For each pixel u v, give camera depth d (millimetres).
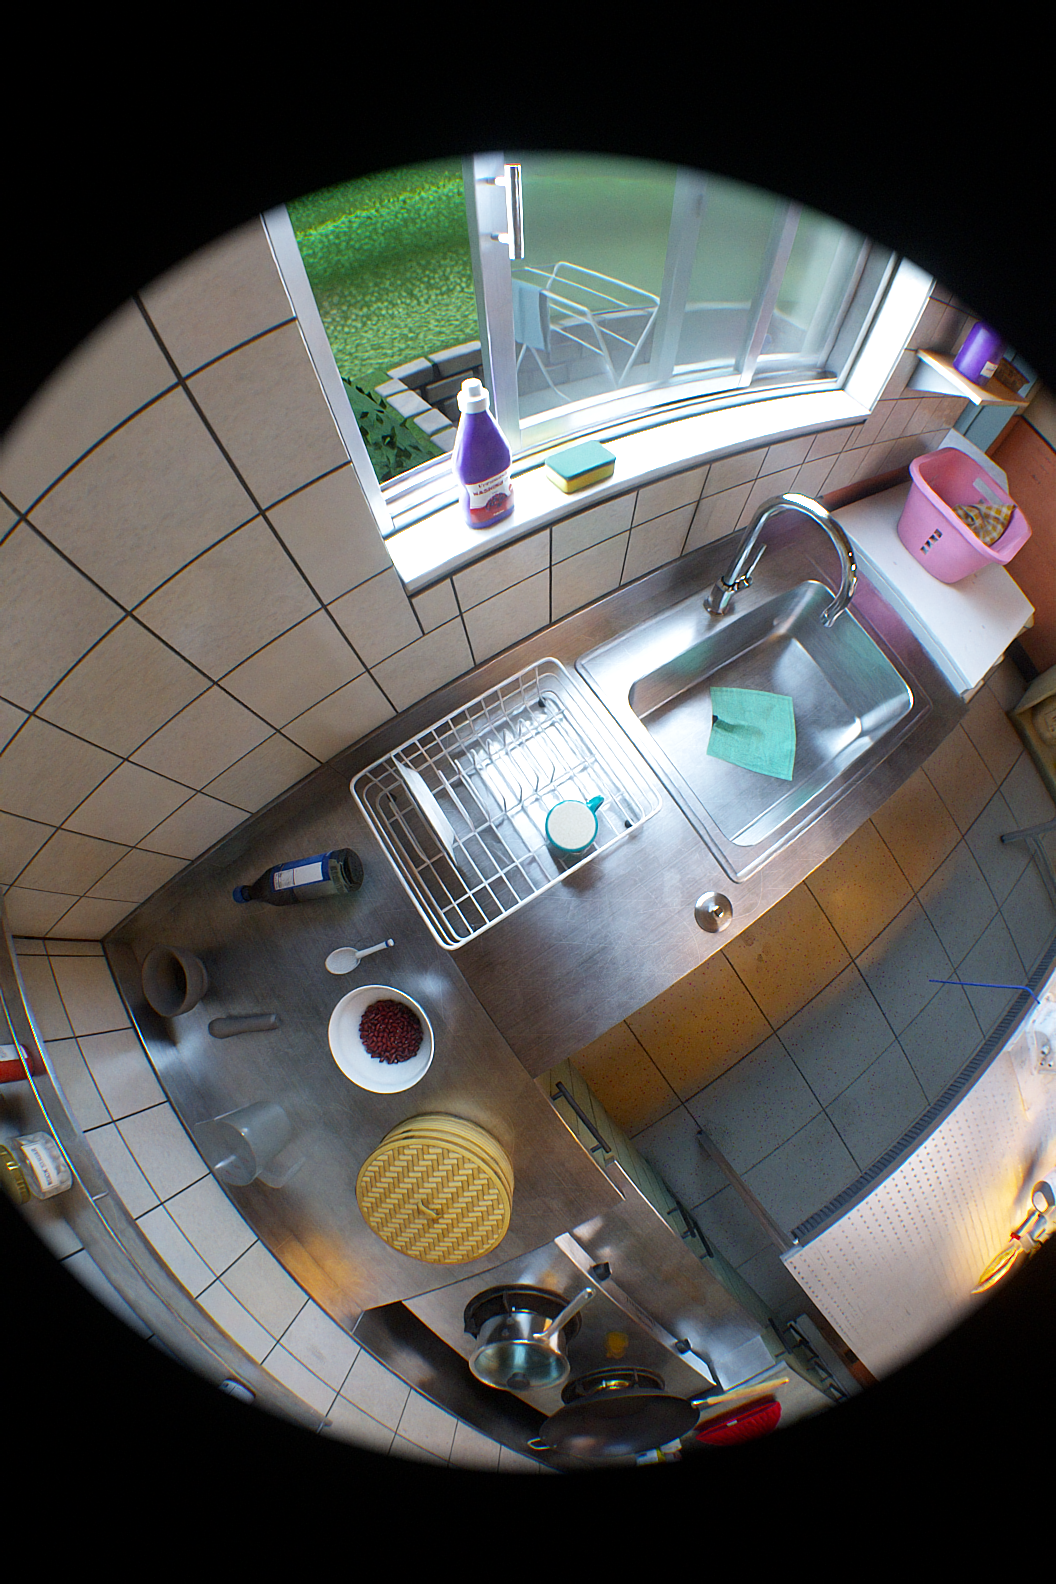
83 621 278
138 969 739
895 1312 566
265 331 190
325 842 803
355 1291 607
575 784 822
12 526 161
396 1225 558
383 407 1101
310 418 278
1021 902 1542
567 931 769
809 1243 660
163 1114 584
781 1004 1497
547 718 828
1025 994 776
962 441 1093
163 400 185
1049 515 1140
